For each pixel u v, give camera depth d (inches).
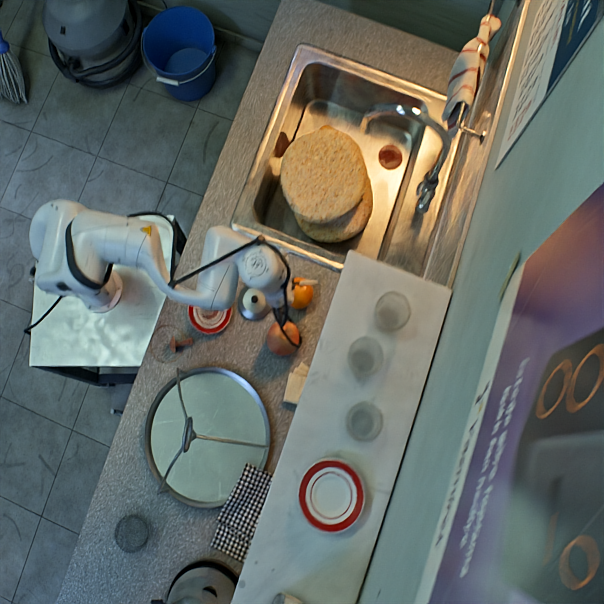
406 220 66.45
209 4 102.14
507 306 27.89
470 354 32.96
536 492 17.38
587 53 27.23
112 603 59.50
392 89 69.38
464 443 27.36
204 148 106.30
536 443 18.70
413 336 44.83
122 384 99.11
